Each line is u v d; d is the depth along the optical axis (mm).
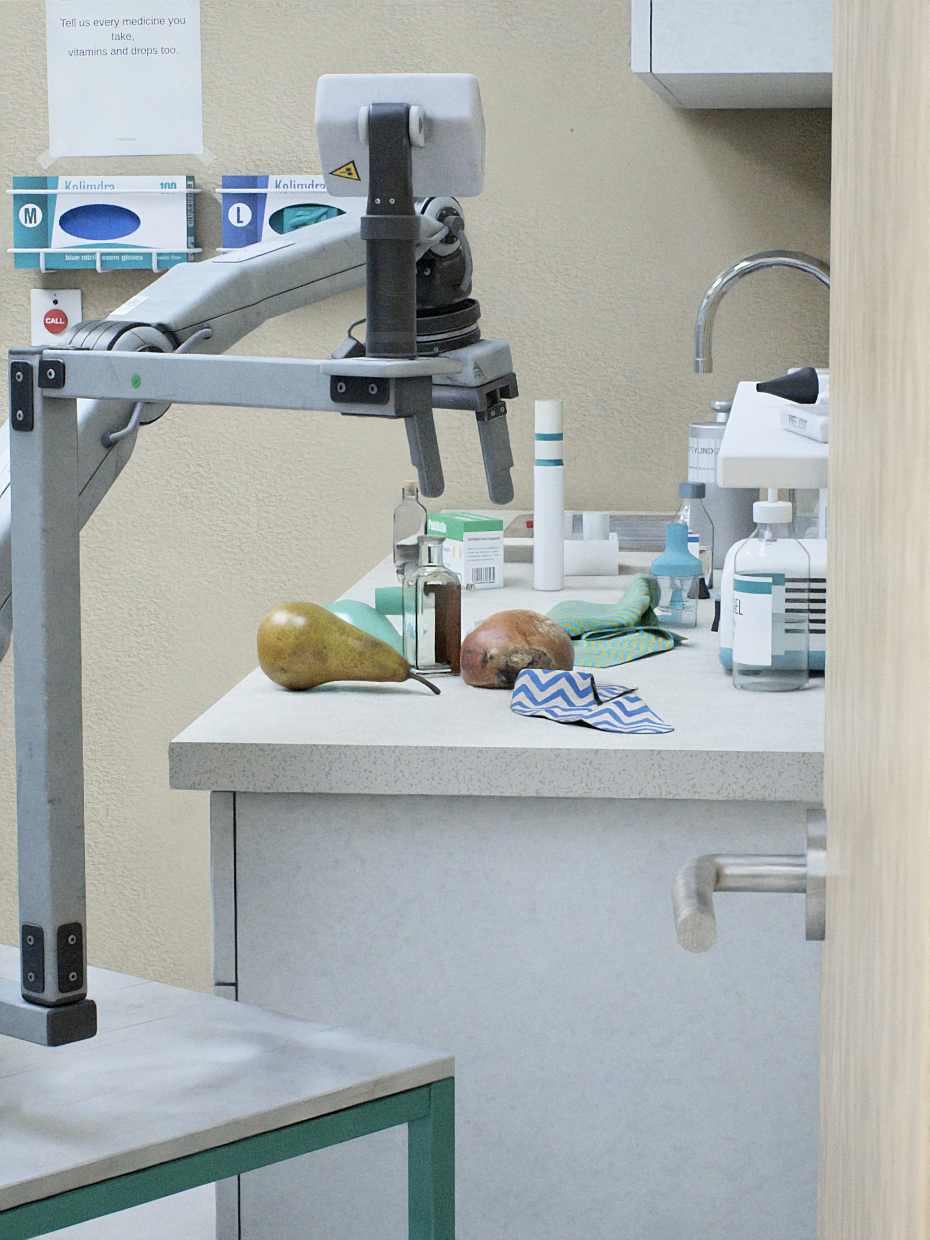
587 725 2497
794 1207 2435
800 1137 2428
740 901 2409
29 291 4357
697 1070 2429
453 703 2611
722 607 2756
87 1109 2059
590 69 4239
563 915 2425
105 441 2223
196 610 4391
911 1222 619
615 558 3529
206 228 4320
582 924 2424
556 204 4267
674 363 4278
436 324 2493
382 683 2723
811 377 1931
